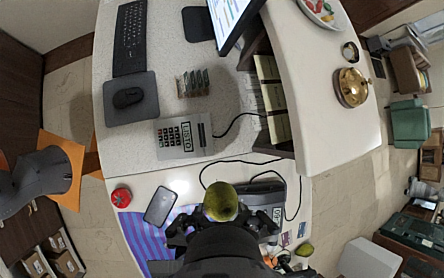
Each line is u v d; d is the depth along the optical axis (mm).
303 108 244
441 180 1370
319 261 1533
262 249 579
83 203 1141
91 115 1157
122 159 500
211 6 397
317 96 249
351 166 1565
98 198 1167
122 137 500
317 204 1484
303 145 250
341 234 1578
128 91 467
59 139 544
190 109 533
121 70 482
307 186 605
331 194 1515
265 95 410
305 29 247
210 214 253
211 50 542
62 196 544
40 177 381
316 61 250
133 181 506
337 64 259
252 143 565
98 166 914
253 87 560
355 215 1613
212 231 135
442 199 933
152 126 516
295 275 455
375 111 281
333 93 255
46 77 1053
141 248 505
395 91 1743
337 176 1525
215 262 80
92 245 1141
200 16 523
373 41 1501
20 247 458
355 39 275
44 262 628
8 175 238
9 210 215
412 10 595
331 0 242
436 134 1432
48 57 1044
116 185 497
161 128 486
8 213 209
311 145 246
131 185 505
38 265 559
